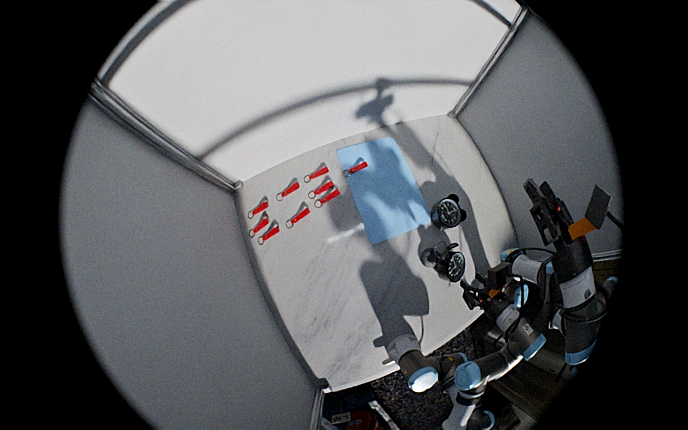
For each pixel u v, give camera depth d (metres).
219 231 0.414
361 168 0.586
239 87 0.242
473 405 0.104
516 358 0.118
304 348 0.469
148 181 0.179
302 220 0.556
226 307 0.308
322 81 0.327
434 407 0.846
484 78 0.358
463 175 0.592
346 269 0.526
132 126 0.109
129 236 0.116
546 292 0.158
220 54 0.146
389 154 0.600
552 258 0.096
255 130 0.389
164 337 0.111
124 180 0.112
